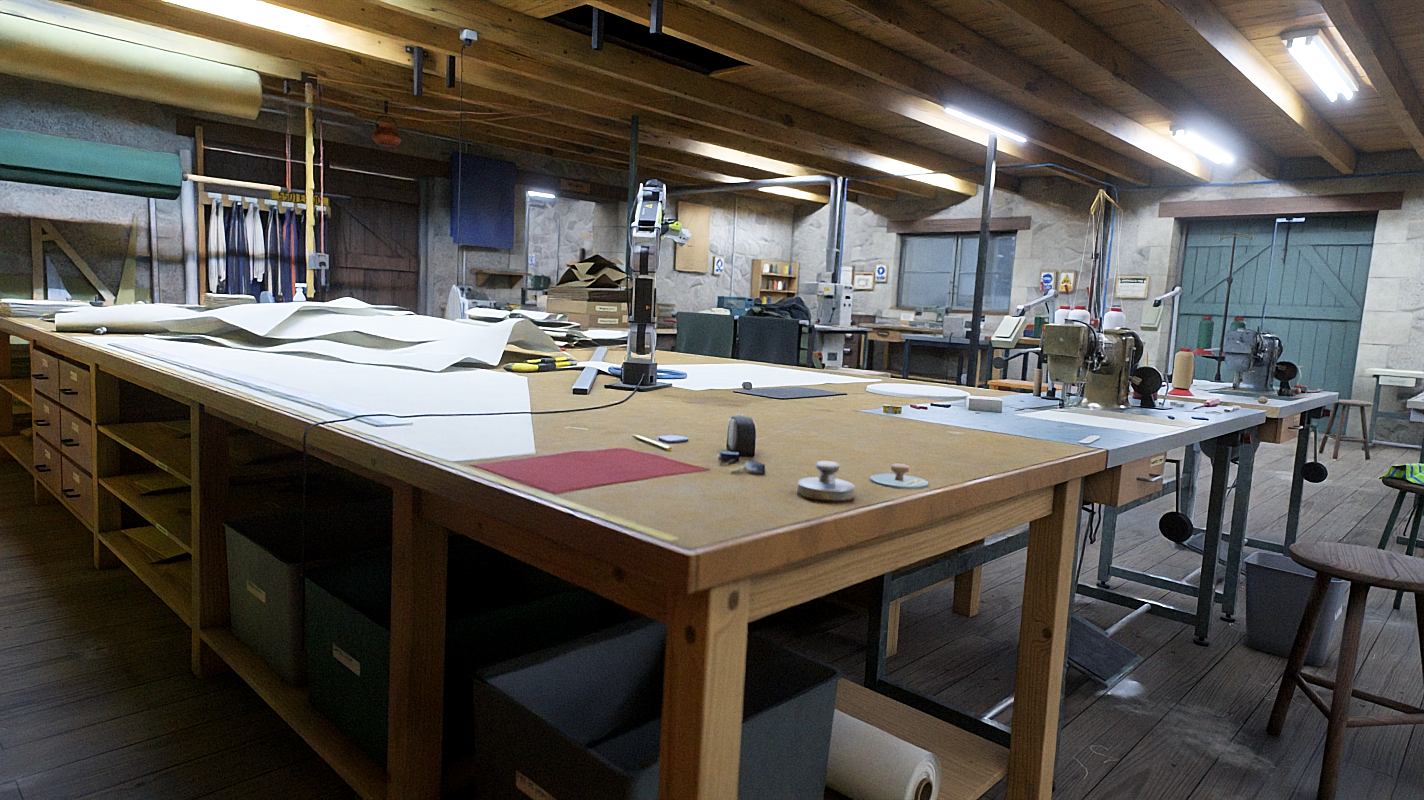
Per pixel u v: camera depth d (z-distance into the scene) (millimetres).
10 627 2571
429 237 9144
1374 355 8496
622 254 10954
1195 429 2241
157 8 5568
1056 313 3002
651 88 7031
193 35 5782
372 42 5959
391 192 8881
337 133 8241
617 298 6567
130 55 5871
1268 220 9390
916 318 11955
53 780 1826
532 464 1302
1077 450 1745
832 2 4415
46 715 2083
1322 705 2065
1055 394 3004
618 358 3597
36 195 6701
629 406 2053
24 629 2560
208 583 2276
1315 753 2229
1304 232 9175
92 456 3073
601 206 11065
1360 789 2072
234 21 5393
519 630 1766
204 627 2282
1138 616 2923
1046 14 4680
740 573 954
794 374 3250
